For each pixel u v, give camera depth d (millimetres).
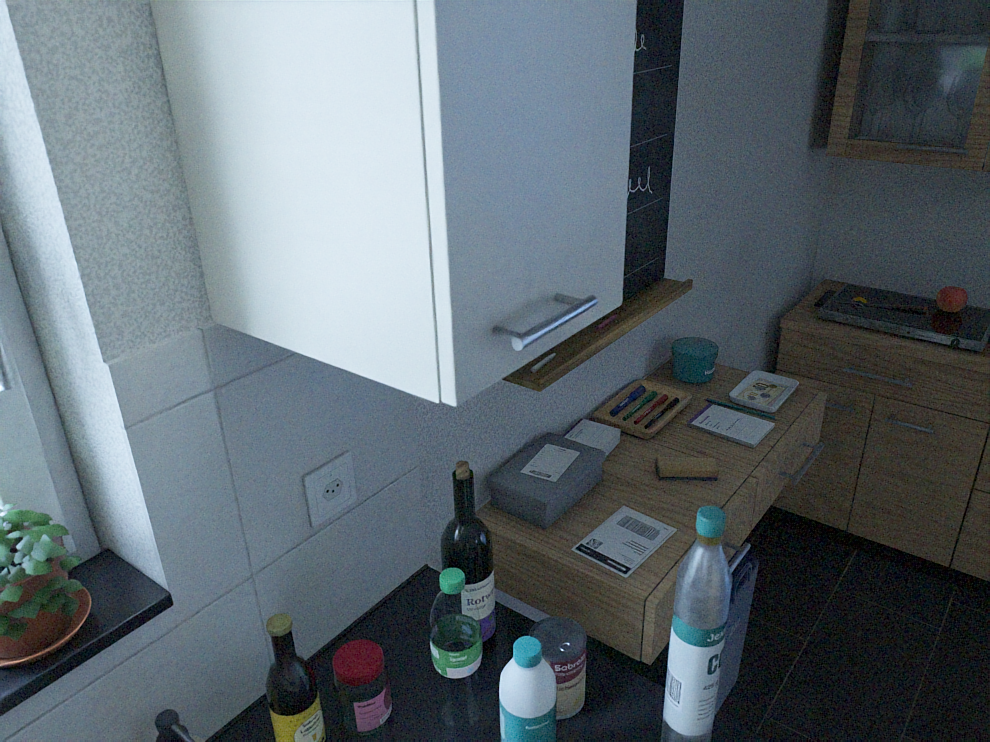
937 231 2572
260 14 670
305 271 764
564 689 1044
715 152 1906
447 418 1311
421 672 1145
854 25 2235
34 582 806
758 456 1575
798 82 2242
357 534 1188
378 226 678
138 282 820
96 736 909
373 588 1253
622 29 766
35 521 826
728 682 2157
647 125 1571
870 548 2703
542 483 1405
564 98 718
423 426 1265
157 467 884
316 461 1080
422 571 1340
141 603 913
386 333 724
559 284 792
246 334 934
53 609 821
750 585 2050
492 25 615
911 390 2362
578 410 1677
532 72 670
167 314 856
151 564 940
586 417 1716
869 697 2182
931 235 2587
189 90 770
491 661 1160
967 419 2296
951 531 2446
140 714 951
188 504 930
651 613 1228
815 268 2855
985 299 2560
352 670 1012
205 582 980
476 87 619
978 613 2453
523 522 1404
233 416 949
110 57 742
